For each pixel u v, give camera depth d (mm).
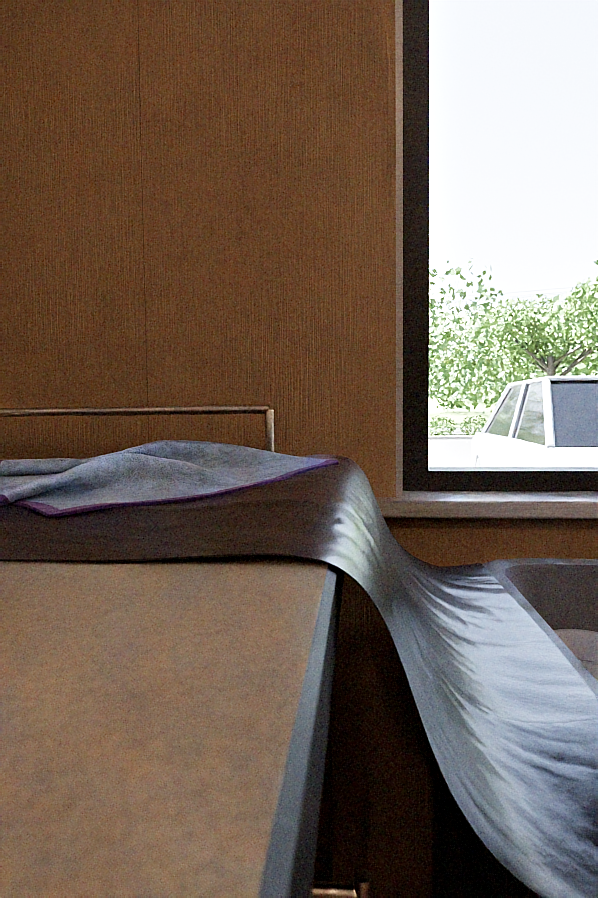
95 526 267
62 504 311
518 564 610
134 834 73
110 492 366
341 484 389
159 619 149
